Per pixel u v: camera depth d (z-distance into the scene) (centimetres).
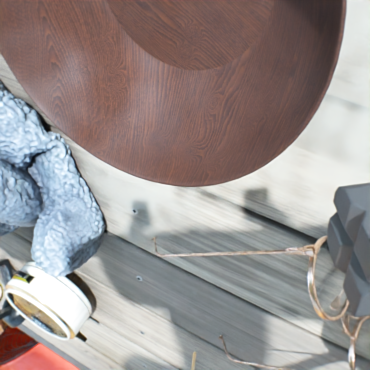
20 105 29.7
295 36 16.9
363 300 6.8
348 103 20.1
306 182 23.3
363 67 18.0
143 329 45.3
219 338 37.3
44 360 100.2
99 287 44.7
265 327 33.5
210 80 21.8
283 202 25.0
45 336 66.4
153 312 42.2
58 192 32.5
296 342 32.6
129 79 23.5
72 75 23.3
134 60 23.4
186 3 20.3
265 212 26.2
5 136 29.4
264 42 19.2
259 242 28.0
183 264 34.0
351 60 18.1
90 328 53.6
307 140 21.7
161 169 21.7
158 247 34.4
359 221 6.8
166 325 41.9
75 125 23.2
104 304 46.6
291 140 16.0
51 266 31.6
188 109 22.2
